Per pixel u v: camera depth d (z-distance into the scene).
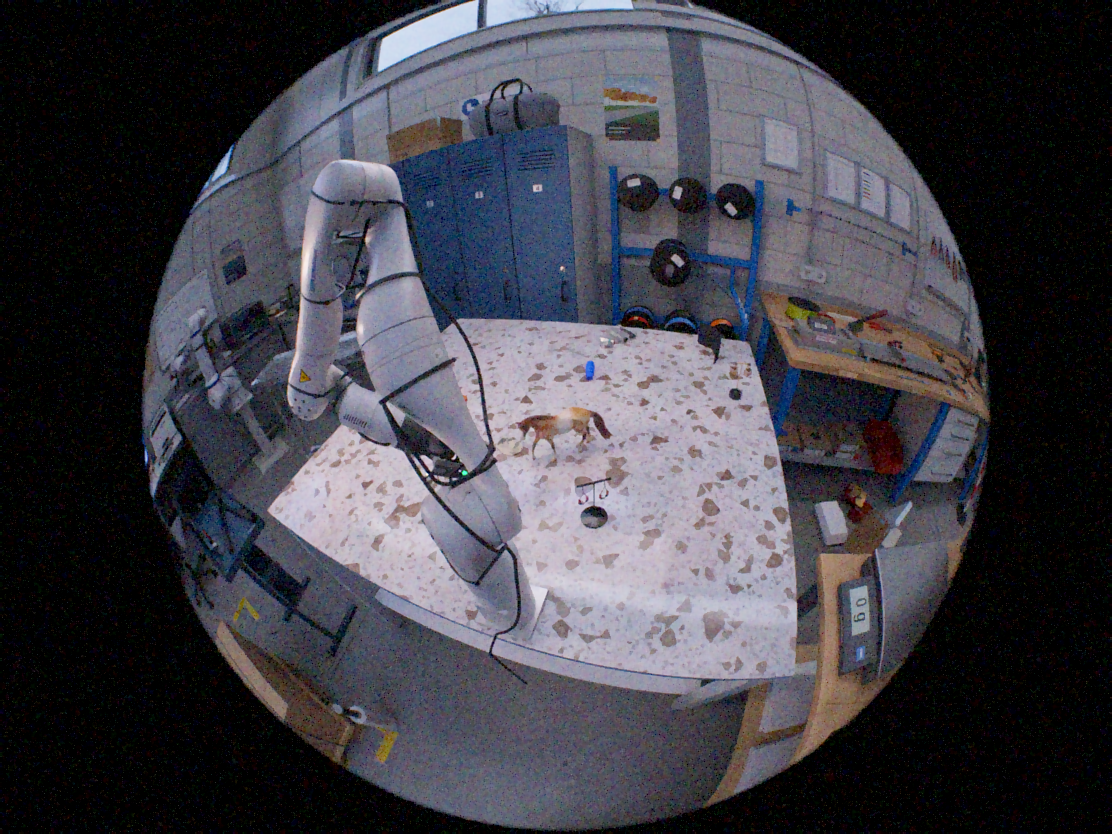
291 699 0.548
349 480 0.838
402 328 0.319
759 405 0.991
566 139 1.186
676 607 0.549
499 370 1.235
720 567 0.601
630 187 1.457
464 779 0.688
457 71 1.355
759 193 1.402
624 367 1.201
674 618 0.531
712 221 1.649
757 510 0.696
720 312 1.958
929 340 1.379
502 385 1.157
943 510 1.260
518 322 1.562
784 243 1.567
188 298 1.494
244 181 1.659
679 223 1.714
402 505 0.772
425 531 0.713
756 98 1.084
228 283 2.008
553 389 1.120
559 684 1.101
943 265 1.007
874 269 1.390
